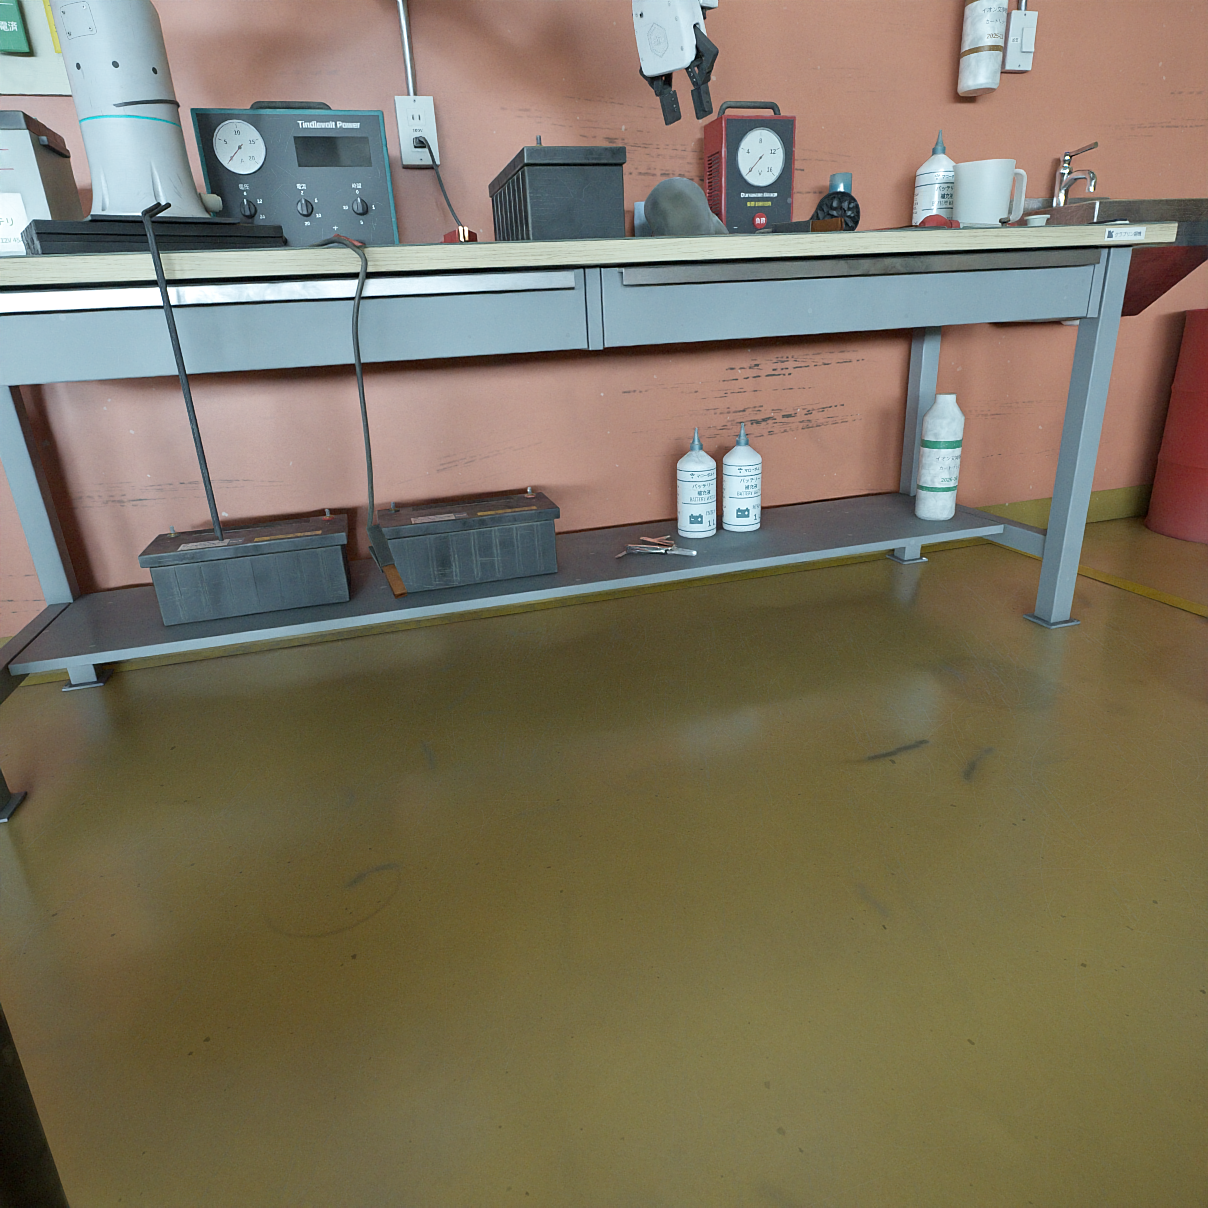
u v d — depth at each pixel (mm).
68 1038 835
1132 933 897
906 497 2102
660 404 1948
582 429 1913
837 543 1737
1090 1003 812
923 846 1057
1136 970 848
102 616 1526
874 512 1972
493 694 1548
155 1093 769
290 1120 736
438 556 1555
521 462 1897
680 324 1279
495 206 1478
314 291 1087
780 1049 780
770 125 1632
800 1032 797
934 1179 658
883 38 1816
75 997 887
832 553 1706
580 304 1225
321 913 994
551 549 1617
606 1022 820
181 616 1454
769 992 845
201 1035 830
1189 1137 680
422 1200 663
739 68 1750
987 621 1767
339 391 1732
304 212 1308
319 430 1747
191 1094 766
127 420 1636
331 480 1788
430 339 1180
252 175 1292
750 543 1771
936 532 1779
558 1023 822
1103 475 2418
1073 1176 655
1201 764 1203
